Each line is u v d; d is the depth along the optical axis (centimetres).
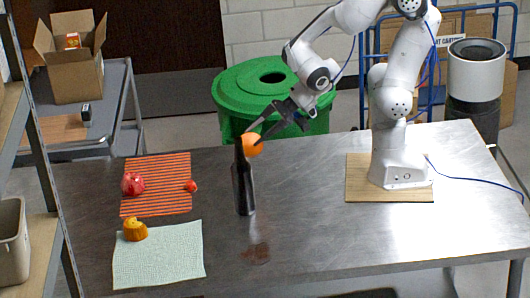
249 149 267.2
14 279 187.5
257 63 392.5
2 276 186.3
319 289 327.5
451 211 259.2
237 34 491.8
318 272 240.2
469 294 353.6
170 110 502.1
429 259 241.2
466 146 290.2
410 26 245.1
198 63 486.1
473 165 279.9
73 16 361.4
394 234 251.7
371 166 273.6
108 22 469.2
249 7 483.1
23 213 188.1
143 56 481.8
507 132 461.1
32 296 185.2
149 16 468.5
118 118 328.6
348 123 482.8
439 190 269.2
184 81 491.9
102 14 466.4
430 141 294.8
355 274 241.8
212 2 465.8
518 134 458.4
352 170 281.4
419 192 267.6
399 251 244.7
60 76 339.7
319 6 486.7
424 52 248.2
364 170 280.8
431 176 273.1
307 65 255.8
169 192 279.9
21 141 322.9
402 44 247.7
